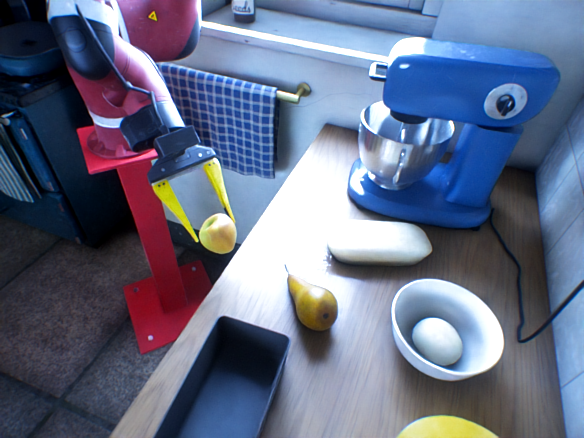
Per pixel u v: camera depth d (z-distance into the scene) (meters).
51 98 1.459
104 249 1.965
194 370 0.550
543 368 0.640
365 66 1.037
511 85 0.686
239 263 0.771
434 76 0.707
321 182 0.977
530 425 0.574
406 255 0.753
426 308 0.685
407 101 0.752
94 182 1.782
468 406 0.589
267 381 0.597
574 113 0.915
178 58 0.948
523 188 0.997
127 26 0.837
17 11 1.743
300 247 0.809
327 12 1.231
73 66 0.570
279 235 0.833
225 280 0.738
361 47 1.073
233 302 0.703
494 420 0.577
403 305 0.667
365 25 1.212
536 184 1.010
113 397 1.444
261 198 1.541
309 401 0.582
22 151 1.498
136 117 0.667
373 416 0.571
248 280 0.741
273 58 1.136
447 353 0.602
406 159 0.794
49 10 0.546
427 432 0.413
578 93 0.907
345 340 0.658
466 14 0.887
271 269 0.763
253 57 1.159
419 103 0.747
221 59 1.205
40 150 1.495
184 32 0.890
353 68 1.064
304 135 1.270
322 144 1.107
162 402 0.572
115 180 1.907
